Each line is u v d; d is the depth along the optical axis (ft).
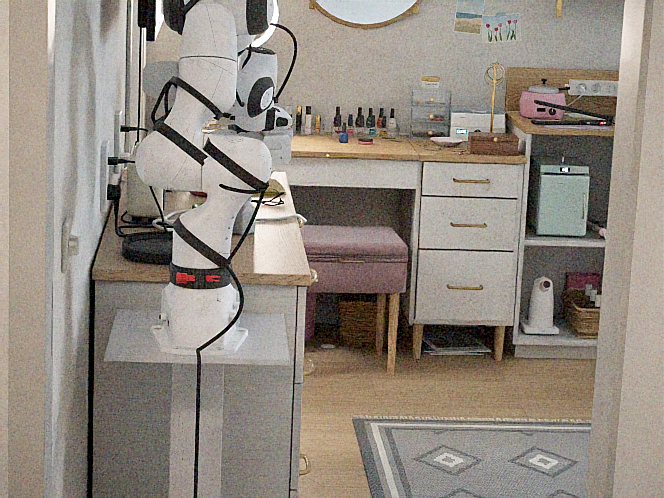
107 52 12.504
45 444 7.857
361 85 20.545
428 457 16.236
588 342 19.866
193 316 10.056
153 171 10.105
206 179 10.110
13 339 7.695
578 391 18.703
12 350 7.705
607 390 8.057
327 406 17.761
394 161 19.046
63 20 8.703
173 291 10.250
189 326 10.040
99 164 11.936
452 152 19.276
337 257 18.549
